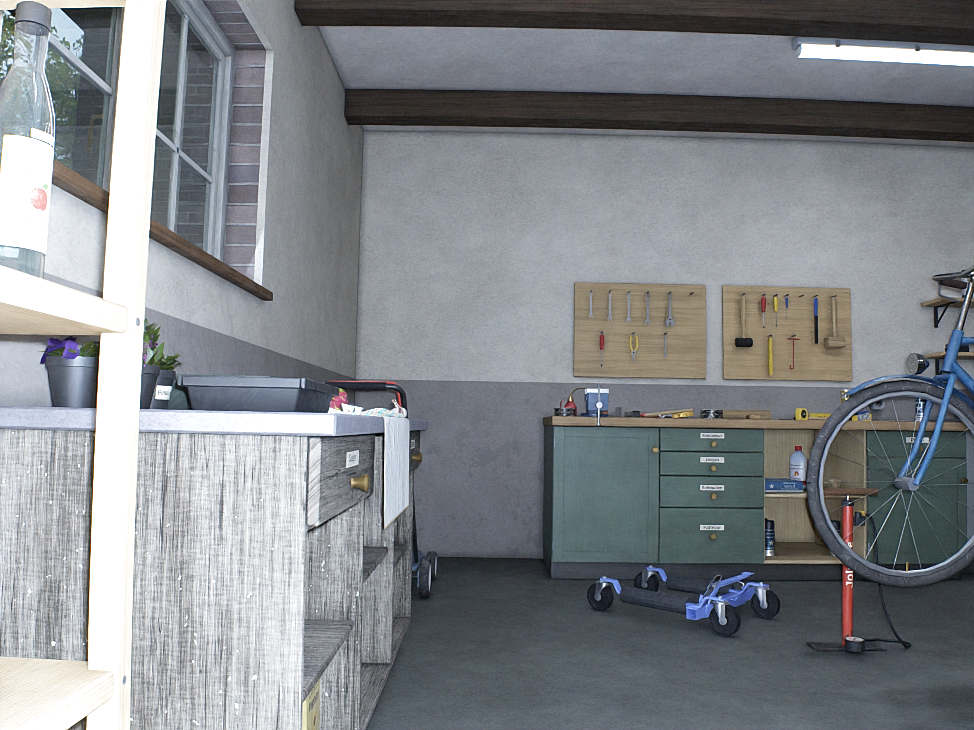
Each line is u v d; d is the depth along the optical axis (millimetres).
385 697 2297
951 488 4138
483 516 4827
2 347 1318
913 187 4978
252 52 2934
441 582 4022
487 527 4822
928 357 4824
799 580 4173
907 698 2302
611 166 4992
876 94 4252
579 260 4947
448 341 4910
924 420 2604
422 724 2092
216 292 2391
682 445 4160
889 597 3737
